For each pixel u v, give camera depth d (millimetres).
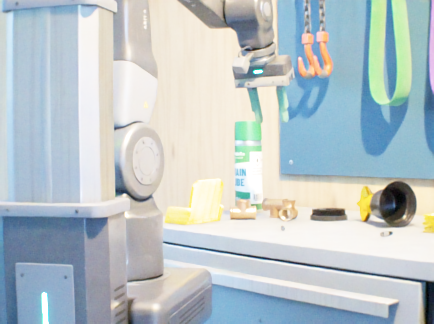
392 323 1135
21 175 982
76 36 960
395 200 1540
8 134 1000
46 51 969
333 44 1868
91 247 954
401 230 1436
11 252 973
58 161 970
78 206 948
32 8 971
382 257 1148
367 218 1587
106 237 965
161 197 2442
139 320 1021
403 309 1119
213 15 1458
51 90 969
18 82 980
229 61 2180
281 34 2001
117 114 1177
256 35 1467
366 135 1801
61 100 967
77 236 951
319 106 1910
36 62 973
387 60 1746
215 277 1397
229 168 2193
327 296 1194
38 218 963
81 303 953
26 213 964
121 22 1187
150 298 1047
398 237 1340
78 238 951
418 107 1686
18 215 967
